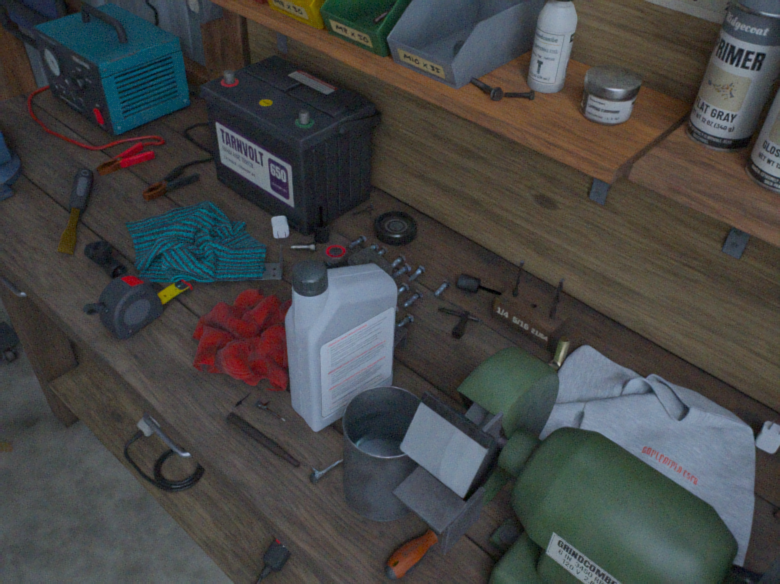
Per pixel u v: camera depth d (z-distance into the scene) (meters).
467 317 1.132
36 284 1.176
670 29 0.859
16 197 1.348
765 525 0.890
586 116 0.846
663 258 1.022
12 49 2.397
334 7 0.988
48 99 1.619
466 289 1.178
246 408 1.003
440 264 1.237
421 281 1.204
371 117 1.241
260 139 1.228
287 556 1.547
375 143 1.333
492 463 0.817
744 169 0.752
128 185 1.385
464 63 0.879
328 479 0.923
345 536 0.866
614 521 0.652
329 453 0.952
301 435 0.972
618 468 0.680
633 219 1.025
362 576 0.831
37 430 2.039
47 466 1.955
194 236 1.246
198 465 1.722
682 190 0.726
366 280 0.880
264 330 1.096
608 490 0.665
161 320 1.123
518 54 0.965
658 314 1.075
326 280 0.829
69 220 1.275
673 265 1.016
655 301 1.068
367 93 1.281
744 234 0.916
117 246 1.251
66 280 1.185
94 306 1.036
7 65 2.502
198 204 1.341
